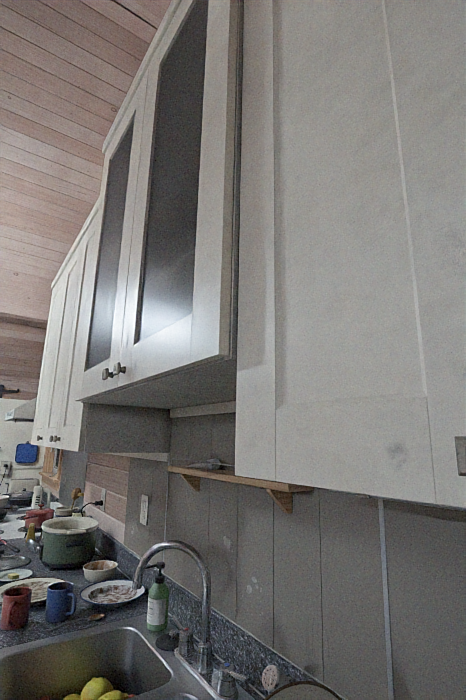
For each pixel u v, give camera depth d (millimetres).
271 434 470
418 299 334
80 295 1657
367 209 406
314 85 514
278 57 602
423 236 339
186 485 1308
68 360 1646
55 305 2300
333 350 416
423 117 357
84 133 2901
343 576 740
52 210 3287
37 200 3187
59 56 2506
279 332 494
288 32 589
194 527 1224
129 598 1355
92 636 1098
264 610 905
